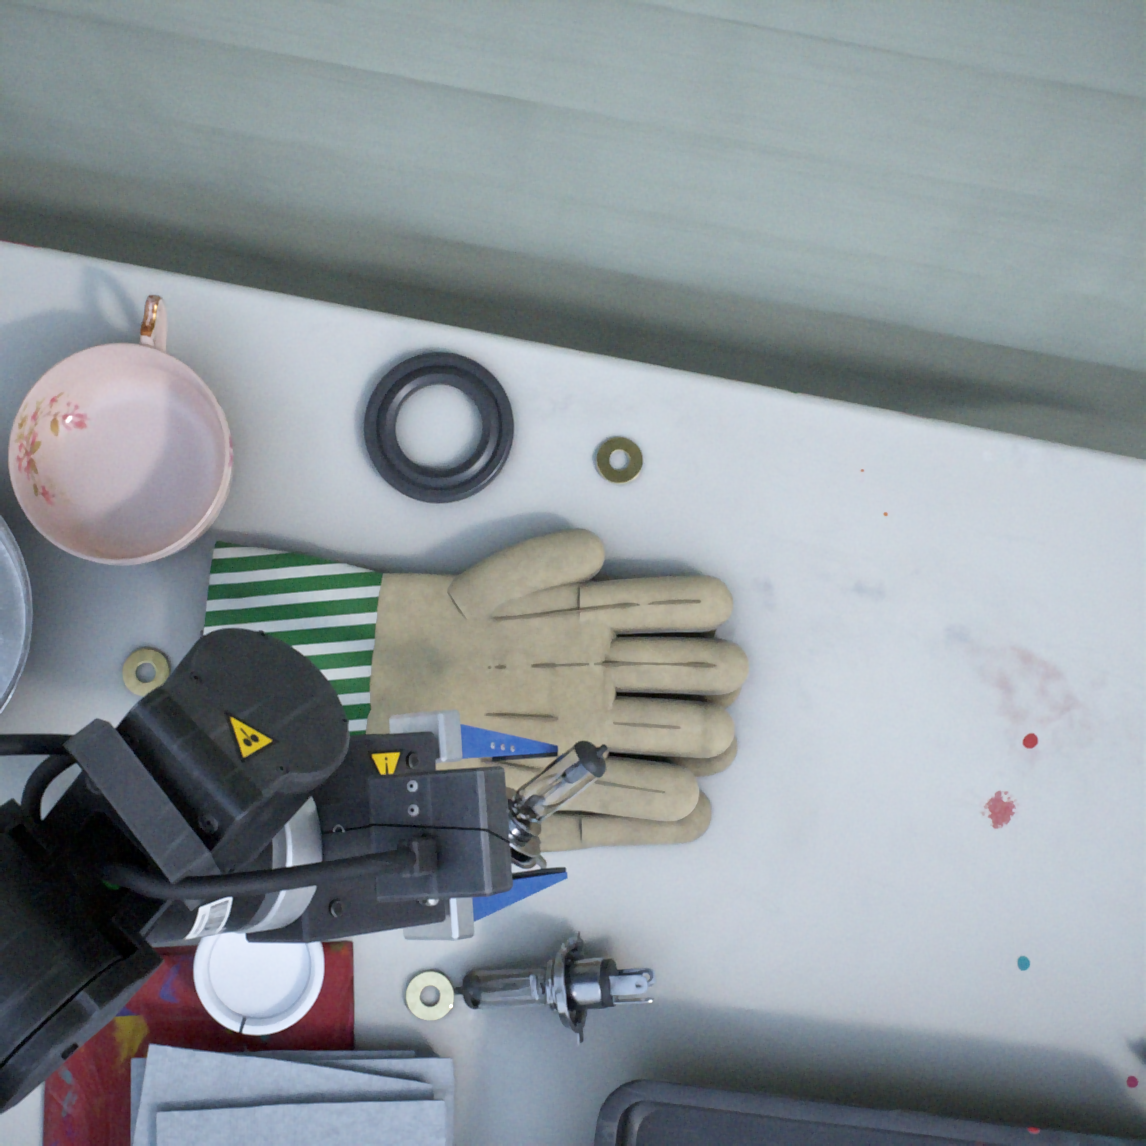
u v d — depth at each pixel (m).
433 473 0.902
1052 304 0.903
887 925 0.890
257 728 0.588
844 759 0.897
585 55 0.697
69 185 1.035
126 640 0.901
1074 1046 0.885
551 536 0.886
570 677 0.875
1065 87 0.653
